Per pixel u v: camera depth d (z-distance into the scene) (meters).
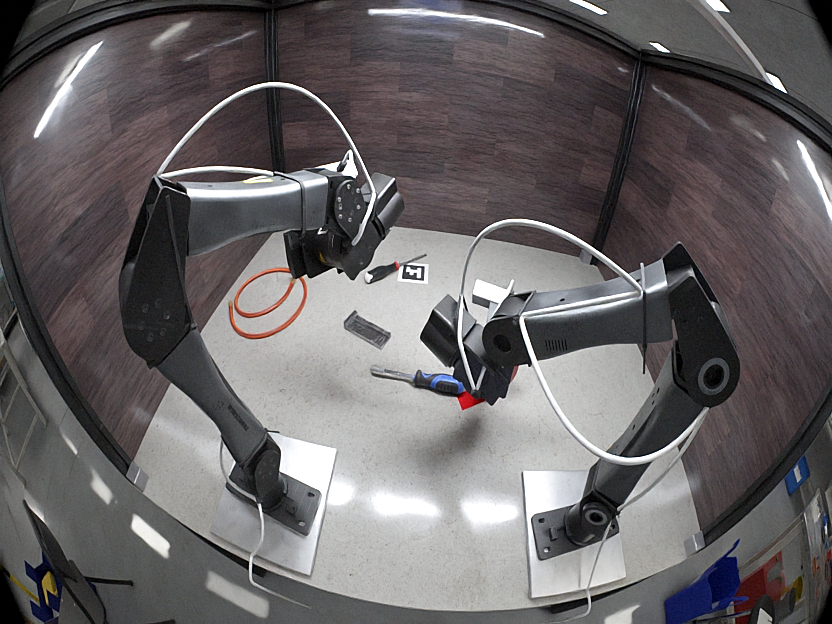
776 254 0.256
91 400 0.301
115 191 0.332
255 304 0.793
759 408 0.291
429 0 0.680
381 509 0.471
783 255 0.235
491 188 1.026
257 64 0.726
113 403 0.366
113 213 0.338
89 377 0.299
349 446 0.547
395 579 0.393
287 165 1.023
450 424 0.598
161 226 0.163
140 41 0.262
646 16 1.575
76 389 0.245
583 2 2.087
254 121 0.805
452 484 0.512
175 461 0.448
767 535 0.717
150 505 0.946
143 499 0.948
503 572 0.404
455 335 0.400
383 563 0.409
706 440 0.443
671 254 0.226
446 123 0.913
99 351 0.331
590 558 0.396
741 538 0.831
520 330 0.318
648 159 0.720
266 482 0.376
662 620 0.731
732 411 0.373
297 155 1.000
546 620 0.881
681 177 0.569
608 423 0.606
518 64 0.769
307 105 0.893
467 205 1.073
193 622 0.670
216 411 0.272
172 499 0.394
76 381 0.262
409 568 0.407
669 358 0.252
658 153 0.663
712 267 0.472
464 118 0.897
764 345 0.295
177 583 0.757
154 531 0.869
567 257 1.118
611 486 0.321
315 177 0.308
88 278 0.292
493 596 0.377
